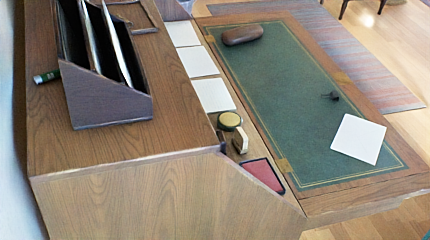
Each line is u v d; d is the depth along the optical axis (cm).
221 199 76.4
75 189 62.6
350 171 104.2
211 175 70.4
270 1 332.9
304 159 105.9
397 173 105.1
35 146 61.1
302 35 151.2
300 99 123.7
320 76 133.2
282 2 333.3
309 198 96.9
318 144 110.3
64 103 68.4
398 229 183.4
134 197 68.3
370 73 269.7
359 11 333.8
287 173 102.0
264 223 87.7
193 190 71.9
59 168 58.5
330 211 94.7
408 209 191.9
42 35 82.4
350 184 101.1
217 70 130.7
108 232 72.9
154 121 67.0
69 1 73.7
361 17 326.5
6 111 63.1
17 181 62.4
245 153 105.6
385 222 185.5
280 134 111.9
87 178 61.7
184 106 70.3
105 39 76.6
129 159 60.8
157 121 67.1
